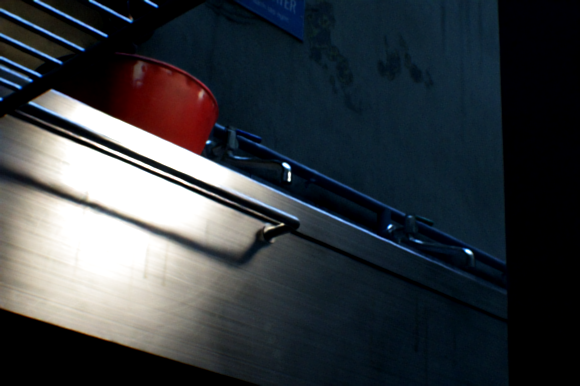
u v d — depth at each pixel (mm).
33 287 1213
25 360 1868
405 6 2976
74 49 612
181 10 559
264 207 1409
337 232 1595
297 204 1549
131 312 1301
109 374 1808
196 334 1364
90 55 608
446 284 1751
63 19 584
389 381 1602
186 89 1543
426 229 2711
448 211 2872
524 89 963
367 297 1615
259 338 1439
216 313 1397
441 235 2748
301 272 1528
